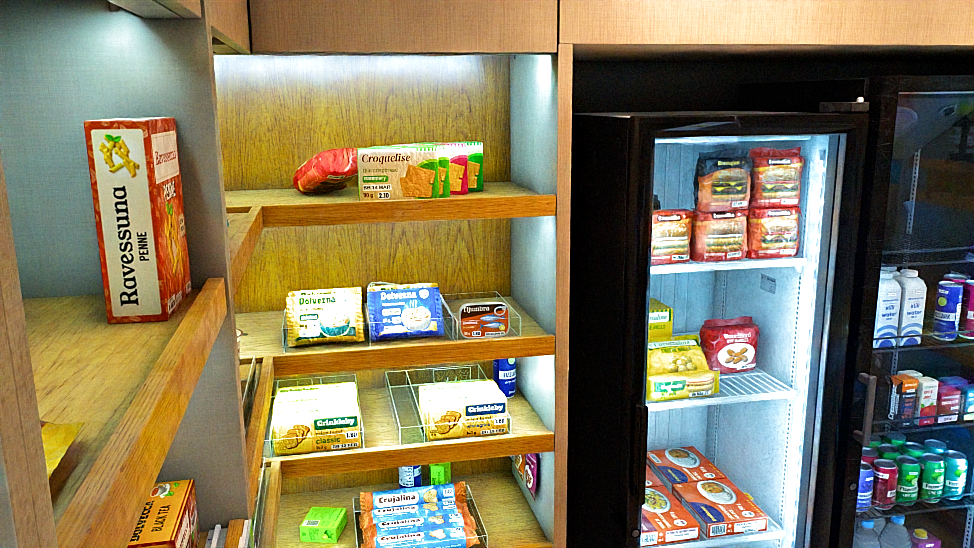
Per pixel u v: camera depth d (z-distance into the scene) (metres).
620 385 1.775
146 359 0.643
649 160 1.610
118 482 0.415
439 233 1.980
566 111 1.571
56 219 0.840
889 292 1.945
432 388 1.782
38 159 0.824
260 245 1.896
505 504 1.982
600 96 2.319
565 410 1.712
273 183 1.871
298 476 1.618
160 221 0.742
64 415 0.529
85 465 0.456
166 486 0.900
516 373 2.044
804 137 1.802
